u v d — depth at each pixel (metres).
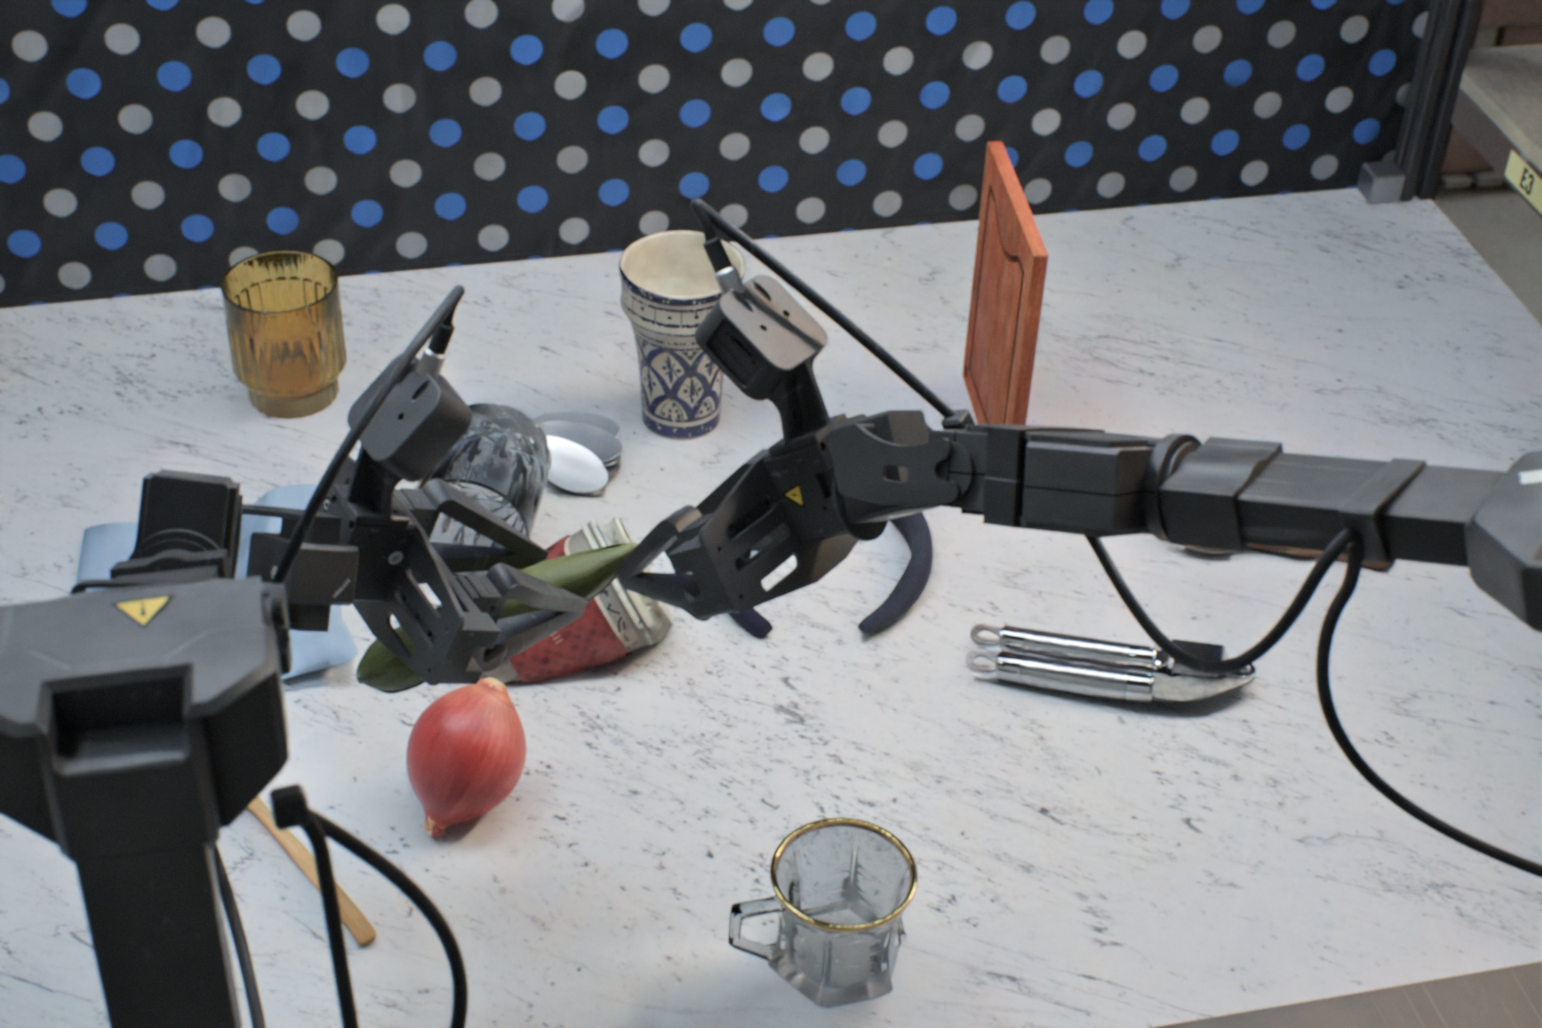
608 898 1.228
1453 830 0.910
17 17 1.532
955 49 1.713
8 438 1.547
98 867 0.664
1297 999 1.185
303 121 1.632
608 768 1.308
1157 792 1.306
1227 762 1.327
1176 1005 1.180
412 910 1.216
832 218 1.789
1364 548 0.822
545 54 1.640
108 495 1.499
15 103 1.572
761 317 0.985
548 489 1.519
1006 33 1.713
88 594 0.750
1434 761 1.333
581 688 1.362
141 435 1.554
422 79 1.631
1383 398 1.636
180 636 0.685
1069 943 1.212
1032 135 1.779
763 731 1.337
